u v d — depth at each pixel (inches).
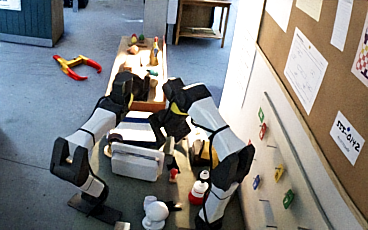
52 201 70.96
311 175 22.90
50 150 91.90
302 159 25.48
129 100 39.34
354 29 20.52
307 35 28.97
